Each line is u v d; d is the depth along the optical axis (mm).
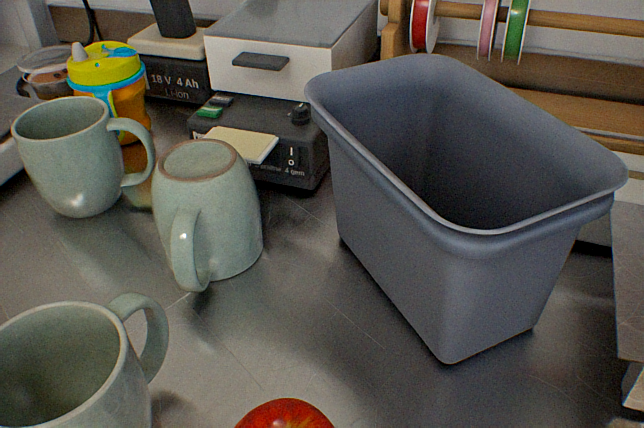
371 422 350
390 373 379
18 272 467
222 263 442
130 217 522
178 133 643
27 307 435
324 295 437
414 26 568
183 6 652
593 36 642
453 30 696
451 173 455
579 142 344
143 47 674
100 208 520
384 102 449
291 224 507
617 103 639
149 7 828
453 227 279
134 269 467
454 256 309
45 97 673
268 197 541
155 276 459
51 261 477
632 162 471
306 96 399
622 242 392
